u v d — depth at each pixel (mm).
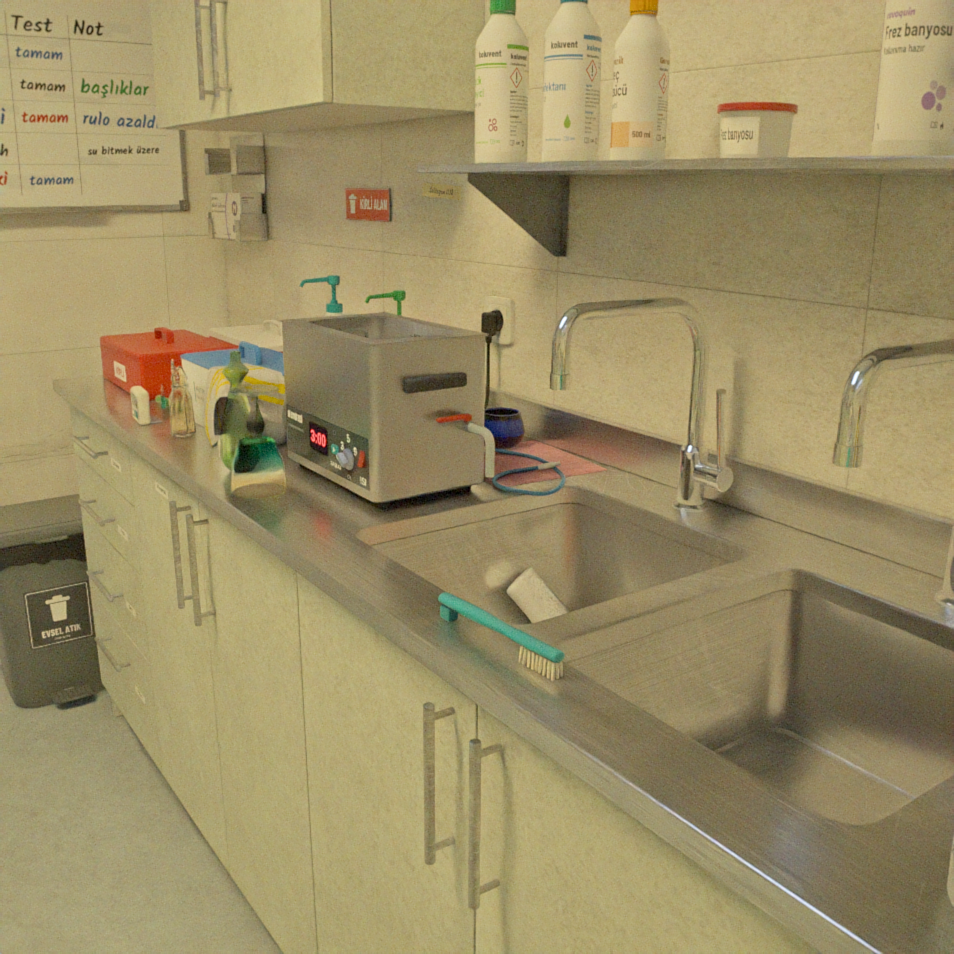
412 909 1168
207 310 2908
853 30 1139
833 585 1135
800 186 1237
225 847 1799
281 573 1341
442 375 1351
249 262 2748
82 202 2621
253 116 1877
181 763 1963
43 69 2485
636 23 1194
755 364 1343
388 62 1623
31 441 2706
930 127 925
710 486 1341
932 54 906
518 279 1749
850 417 858
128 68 2604
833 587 1135
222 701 1662
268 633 1421
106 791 2220
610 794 763
